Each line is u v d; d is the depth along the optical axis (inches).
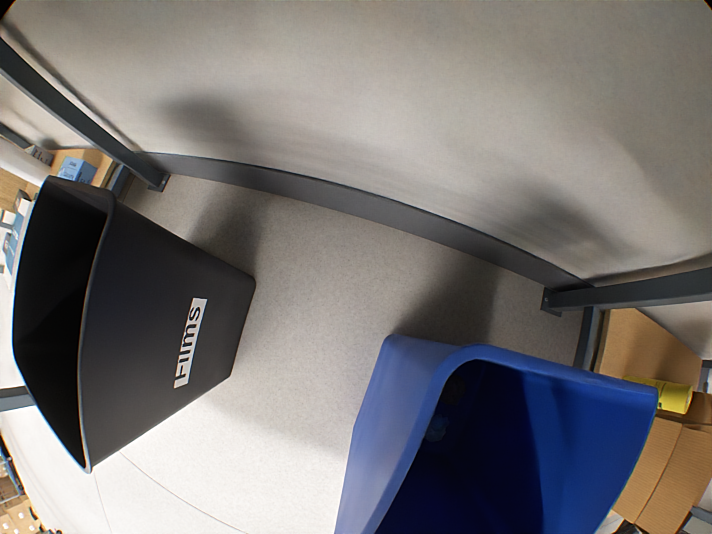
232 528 16.75
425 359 6.25
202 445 18.31
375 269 20.74
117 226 5.35
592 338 13.87
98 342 5.22
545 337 20.08
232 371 19.46
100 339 5.32
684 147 2.35
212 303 13.51
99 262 4.82
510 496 9.73
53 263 7.45
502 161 9.06
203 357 13.70
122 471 16.83
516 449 11.67
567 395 9.84
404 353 9.19
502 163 9.18
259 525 17.05
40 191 5.25
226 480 17.83
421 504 11.25
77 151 15.37
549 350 19.91
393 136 10.25
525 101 5.65
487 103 6.53
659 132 2.91
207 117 11.35
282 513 17.46
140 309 7.39
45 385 5.14
